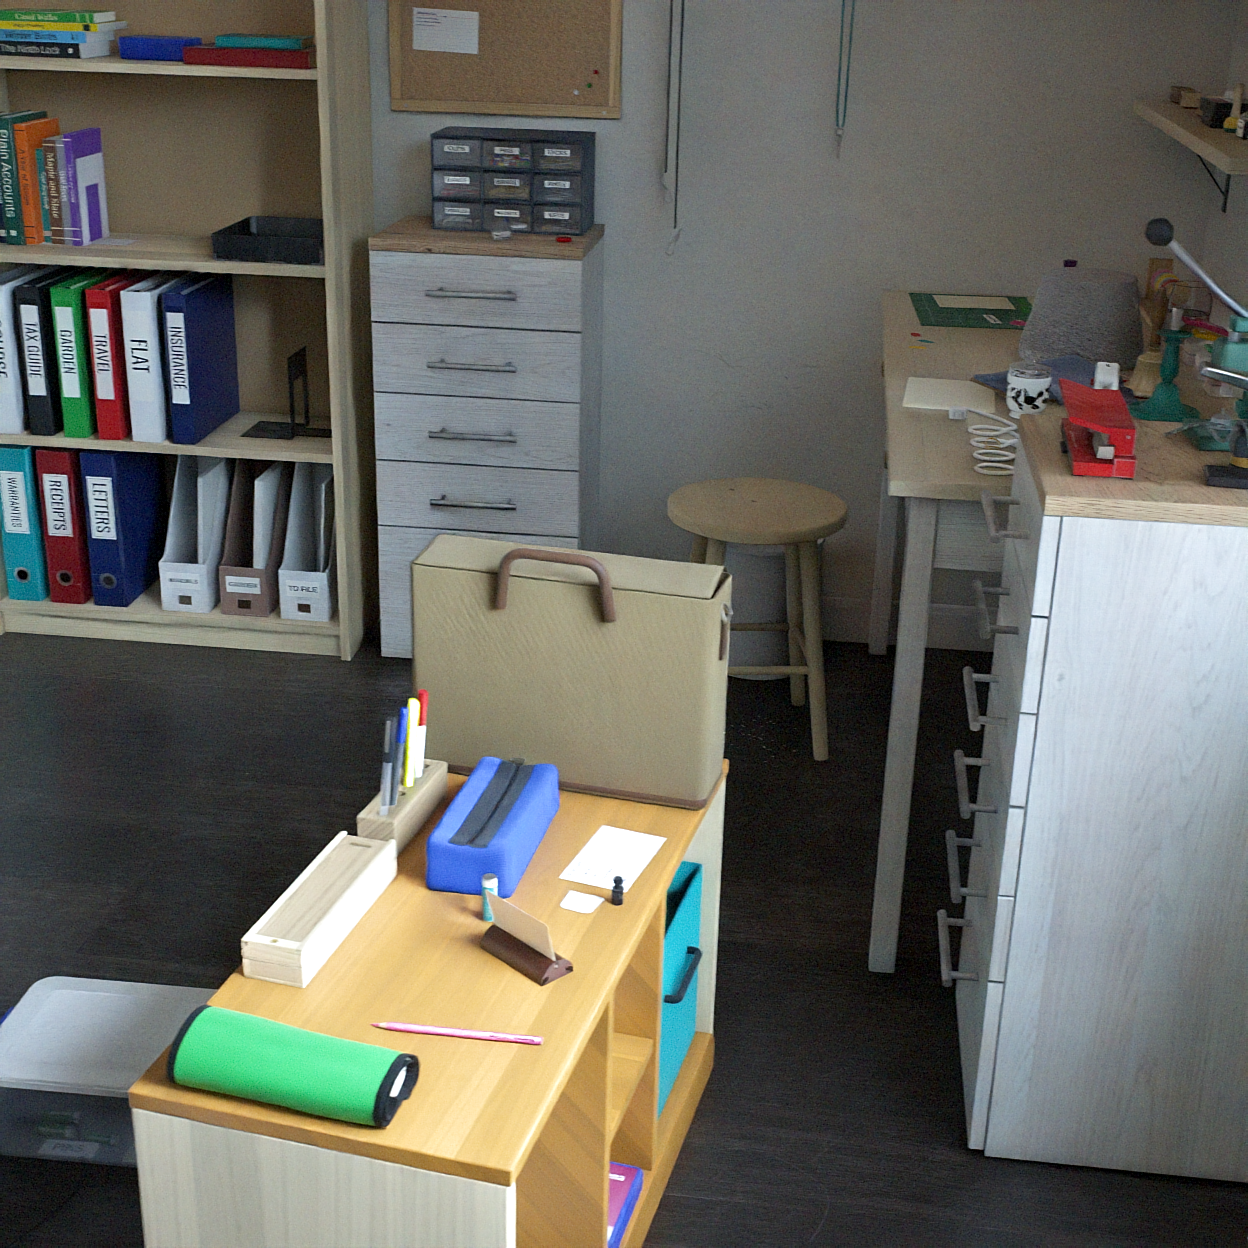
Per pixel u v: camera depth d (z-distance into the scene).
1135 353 2.807
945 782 3.087
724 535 2.963
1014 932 2.012
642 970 1.907
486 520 3.385
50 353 3.411
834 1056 2.323
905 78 3.274
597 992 1.654
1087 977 2.022
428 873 1.814
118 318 3.380
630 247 3.455
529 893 1.820
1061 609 1.862
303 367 3.510
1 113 3.434
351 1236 1.487
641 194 3.414
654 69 3.325
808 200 3.378
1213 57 3.193
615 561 1.984
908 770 2.381
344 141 3.242
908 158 3.326
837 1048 2.340
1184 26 3.180
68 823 2.869
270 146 3.449
